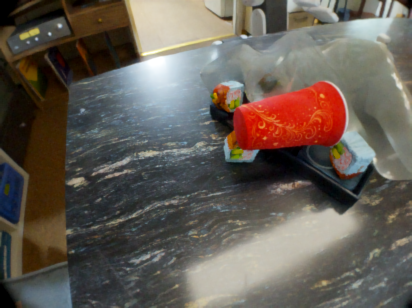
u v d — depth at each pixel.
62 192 1.138
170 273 0.221
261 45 0.528
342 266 0.216
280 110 0.218
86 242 0.243
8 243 0.892
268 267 0.221
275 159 0.308
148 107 0.391
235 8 2.068
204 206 0.267
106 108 0.395
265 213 0.259
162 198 0.276
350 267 0.215
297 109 0.219
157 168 0.306
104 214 0.265
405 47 0.539
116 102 0.405
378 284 0.201
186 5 3.013
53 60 1.427
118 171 0.305
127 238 0.245
